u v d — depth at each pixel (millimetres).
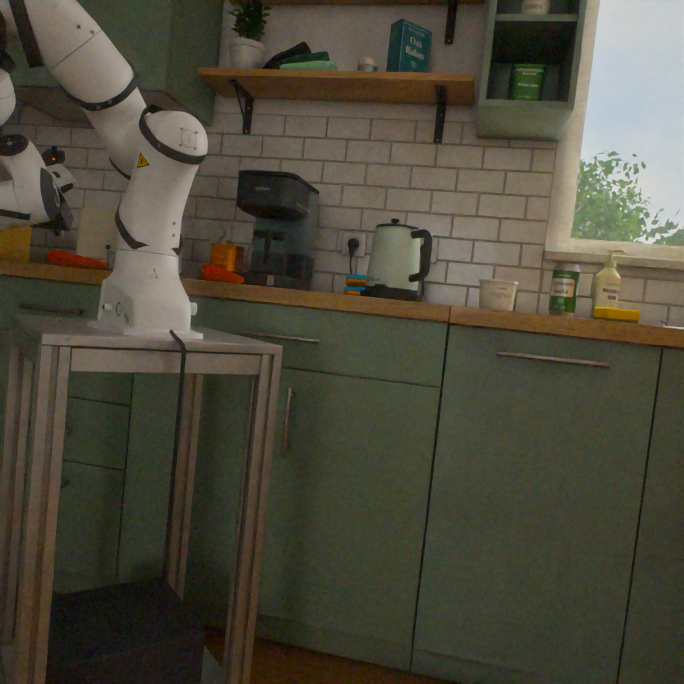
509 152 1887
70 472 1575
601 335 1274
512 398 1333
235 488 1479
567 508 1317
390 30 1804
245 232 2079
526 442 1330
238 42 1892
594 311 1714
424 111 1943
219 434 1483
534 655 1343
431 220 1945
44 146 2235
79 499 1573
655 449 1275
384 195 1974
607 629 1308
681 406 1262
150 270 1043
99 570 1568
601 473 1300
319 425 1429
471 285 1927
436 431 1394
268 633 1544
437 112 1926
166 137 979
